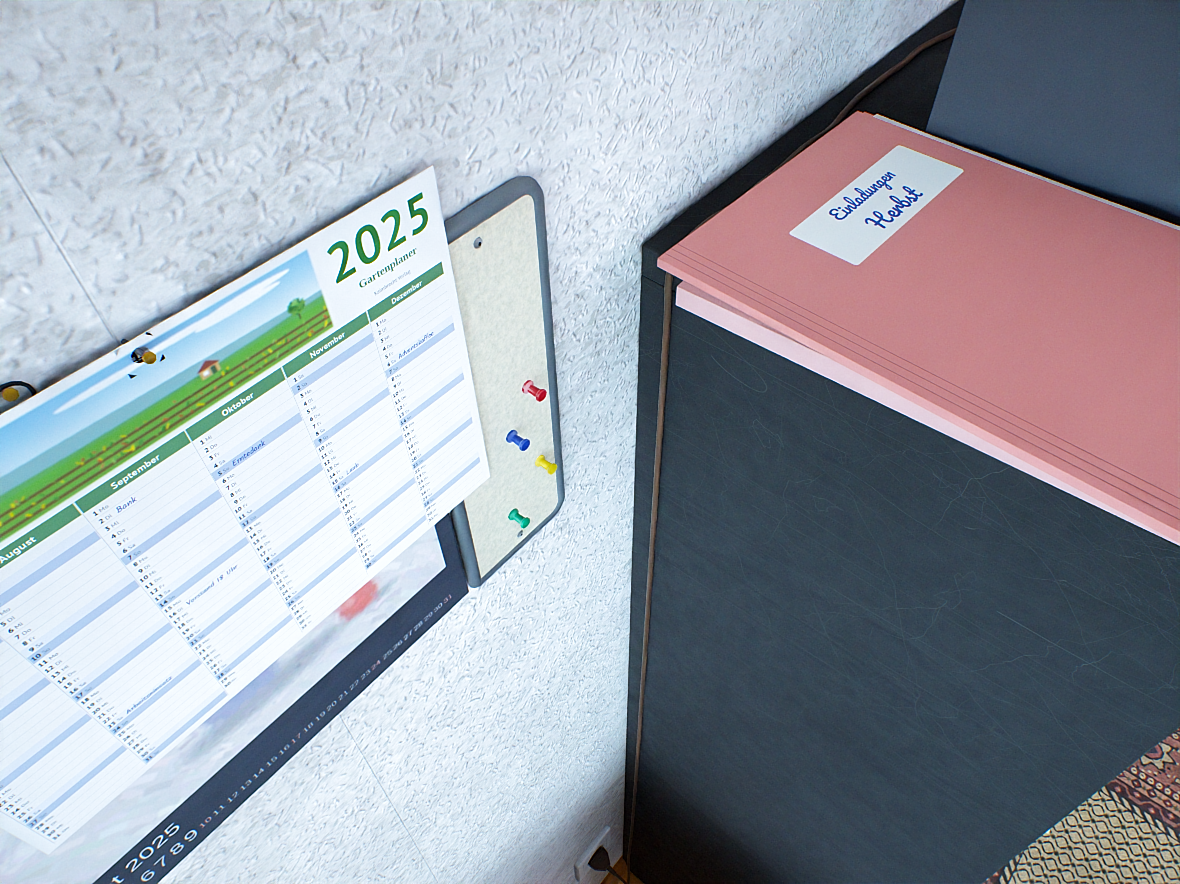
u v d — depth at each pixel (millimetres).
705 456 652
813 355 471
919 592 582
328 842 642
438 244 397
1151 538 437
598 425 646
